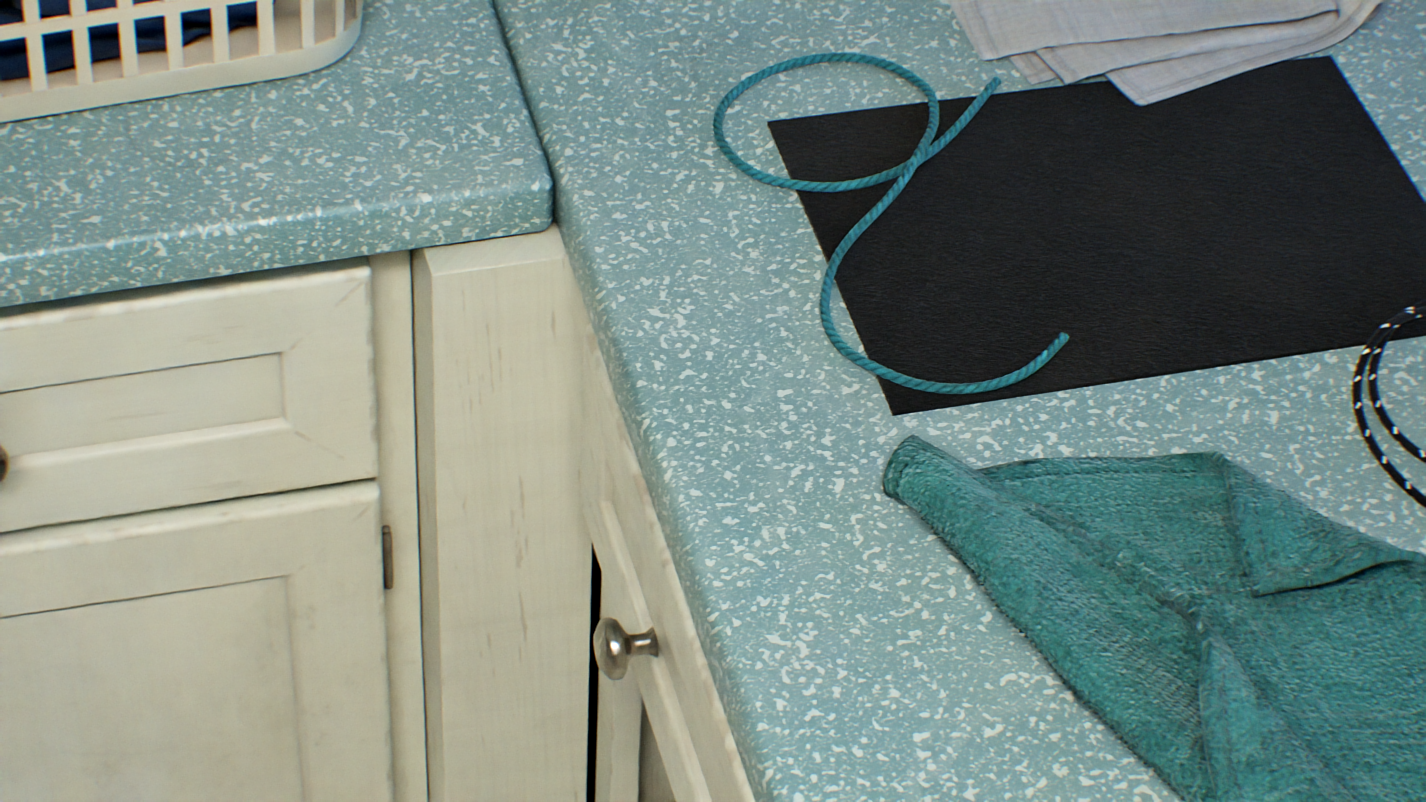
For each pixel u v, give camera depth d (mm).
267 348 1650
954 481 1419
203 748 1856
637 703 1812
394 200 1583
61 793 1852
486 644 1801
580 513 1747
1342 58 1710
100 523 1720
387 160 1603
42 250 1543
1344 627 1388
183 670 1805
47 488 1677
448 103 1640
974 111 1645
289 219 1571
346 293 1638
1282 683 1362
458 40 1680
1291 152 1641
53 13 1620
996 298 1543
